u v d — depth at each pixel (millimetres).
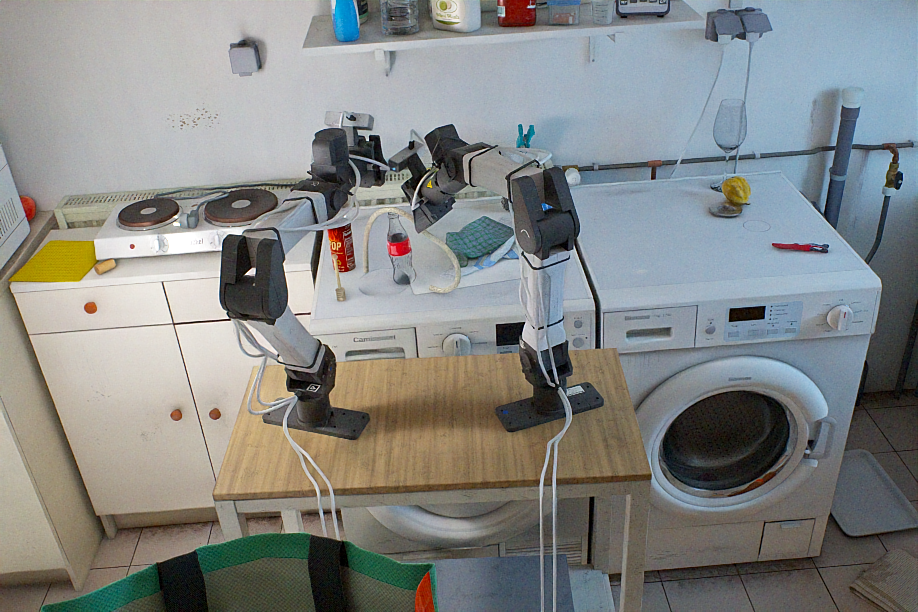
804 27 2240
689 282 1893
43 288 2050
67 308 2086
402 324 1836
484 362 1808
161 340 2148
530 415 1639
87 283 2050
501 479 1512
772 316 1875
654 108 2330
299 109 2276
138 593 907
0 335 2025
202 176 2357
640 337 1897
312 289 2098
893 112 2375
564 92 2294
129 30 2148
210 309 2110
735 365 1903
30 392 2150
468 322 1842
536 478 1509
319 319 1849
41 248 2200
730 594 2229
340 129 1596
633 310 1853
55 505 2237
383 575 902
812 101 2345
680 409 1949
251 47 2146
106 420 2265
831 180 2416
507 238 2090
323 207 1524
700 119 2290
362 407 1703
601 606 2036
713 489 2116
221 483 1542
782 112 2357
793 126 2380
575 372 1761
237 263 1381
